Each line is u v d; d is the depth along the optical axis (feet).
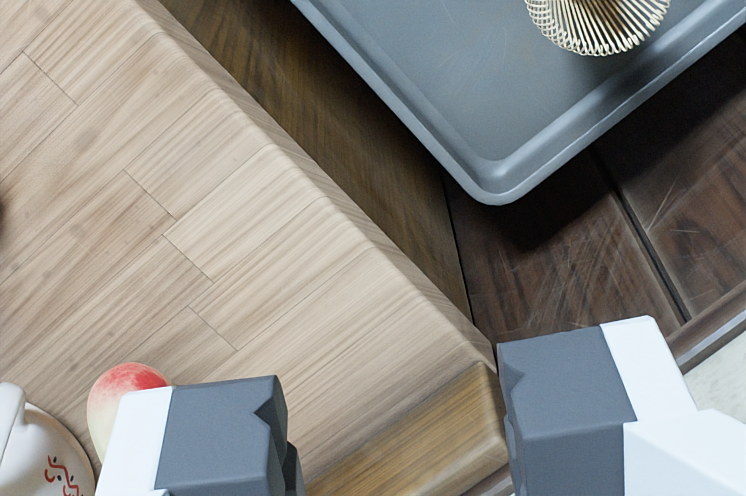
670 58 1.611
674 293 1.586
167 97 1.435
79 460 1.652
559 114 1.690
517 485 0.333
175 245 1.534
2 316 1.576
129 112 1.442
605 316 1.606
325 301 1.585
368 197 1.791
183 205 1.507
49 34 1.387
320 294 1.580
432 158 2.405
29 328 1.587
